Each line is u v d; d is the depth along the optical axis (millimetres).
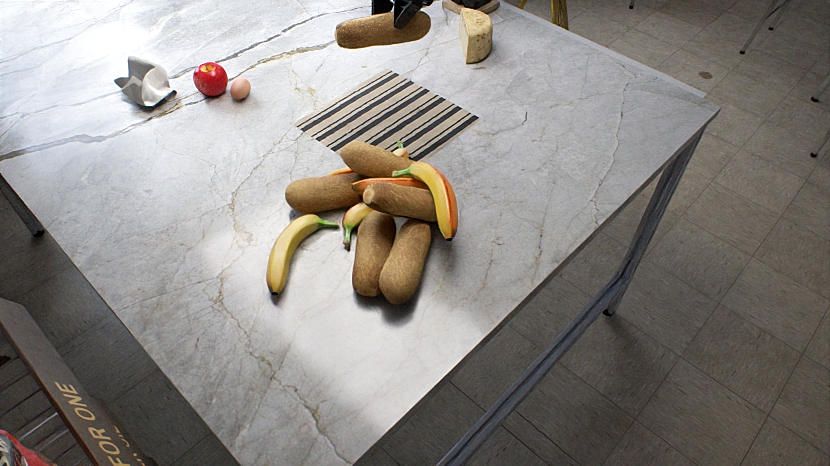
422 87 1423
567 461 1705
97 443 564
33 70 1439
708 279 2160
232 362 924
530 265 1067
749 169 2570
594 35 3288
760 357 1947
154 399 1802
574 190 1199
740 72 3079
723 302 2093
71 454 1683
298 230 1067
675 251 2246
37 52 1492
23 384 1823
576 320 1765
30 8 1640
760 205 2423
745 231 2324
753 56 3187
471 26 1460
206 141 1274
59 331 1952
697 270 2187
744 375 1901
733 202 2431
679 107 1396
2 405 1775
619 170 1242
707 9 3525
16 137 1270
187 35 1559
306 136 1292
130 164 1221
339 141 1282
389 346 949
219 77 1340
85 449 546
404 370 921
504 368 1901
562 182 1214
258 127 1310
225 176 1203
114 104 1354
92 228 1101
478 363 1911
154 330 959
